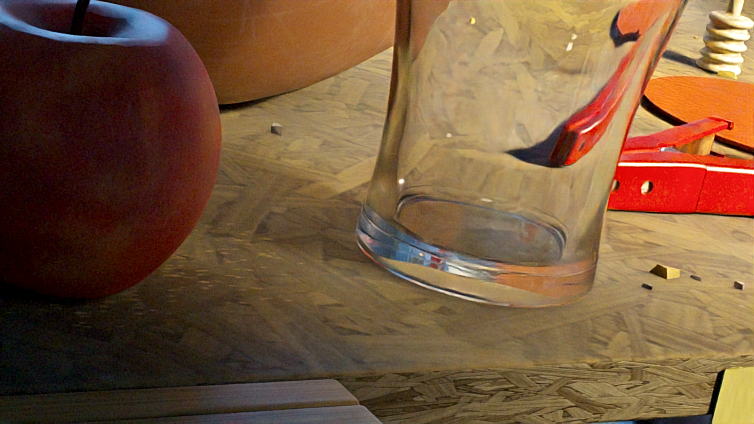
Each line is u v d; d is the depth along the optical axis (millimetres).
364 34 534
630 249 495
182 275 405
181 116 363
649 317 443
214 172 383
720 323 449
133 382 345
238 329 381
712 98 701
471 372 388
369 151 537
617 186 524
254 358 368
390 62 660
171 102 361
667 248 503
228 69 511
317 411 350
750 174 543
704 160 541
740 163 547
